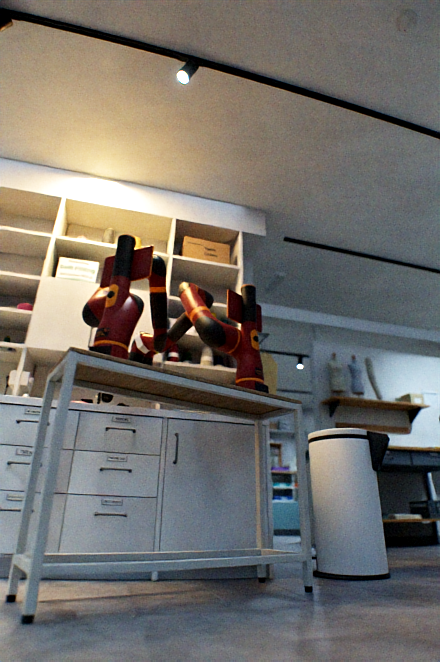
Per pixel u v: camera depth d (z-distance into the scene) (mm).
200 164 2826
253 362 1808
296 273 4081
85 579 1594
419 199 3080
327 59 2128
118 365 1309
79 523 1625
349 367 4492
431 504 4034
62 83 2274
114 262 1620
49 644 788
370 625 987
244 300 1980
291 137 2603
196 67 2087
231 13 1930
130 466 1776
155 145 2681
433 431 4623
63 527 1603
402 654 766
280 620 1042
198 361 2838
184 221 2992
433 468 3881
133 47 2063
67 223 2993
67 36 2032
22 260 2795
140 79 2255
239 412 1890
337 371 4384
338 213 3257
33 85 2282
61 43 2064
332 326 4807
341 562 1757
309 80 2242
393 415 4564
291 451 8611
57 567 1001
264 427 2028
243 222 3128
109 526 1651
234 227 3080
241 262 2953
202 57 2137
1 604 1095
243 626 981
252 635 905
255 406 1804
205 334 1812
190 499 1785
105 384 1543
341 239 3563
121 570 1089
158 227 3059
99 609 1109
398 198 3079
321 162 2785
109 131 2580
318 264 3926
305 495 1584
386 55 2093
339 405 4420
